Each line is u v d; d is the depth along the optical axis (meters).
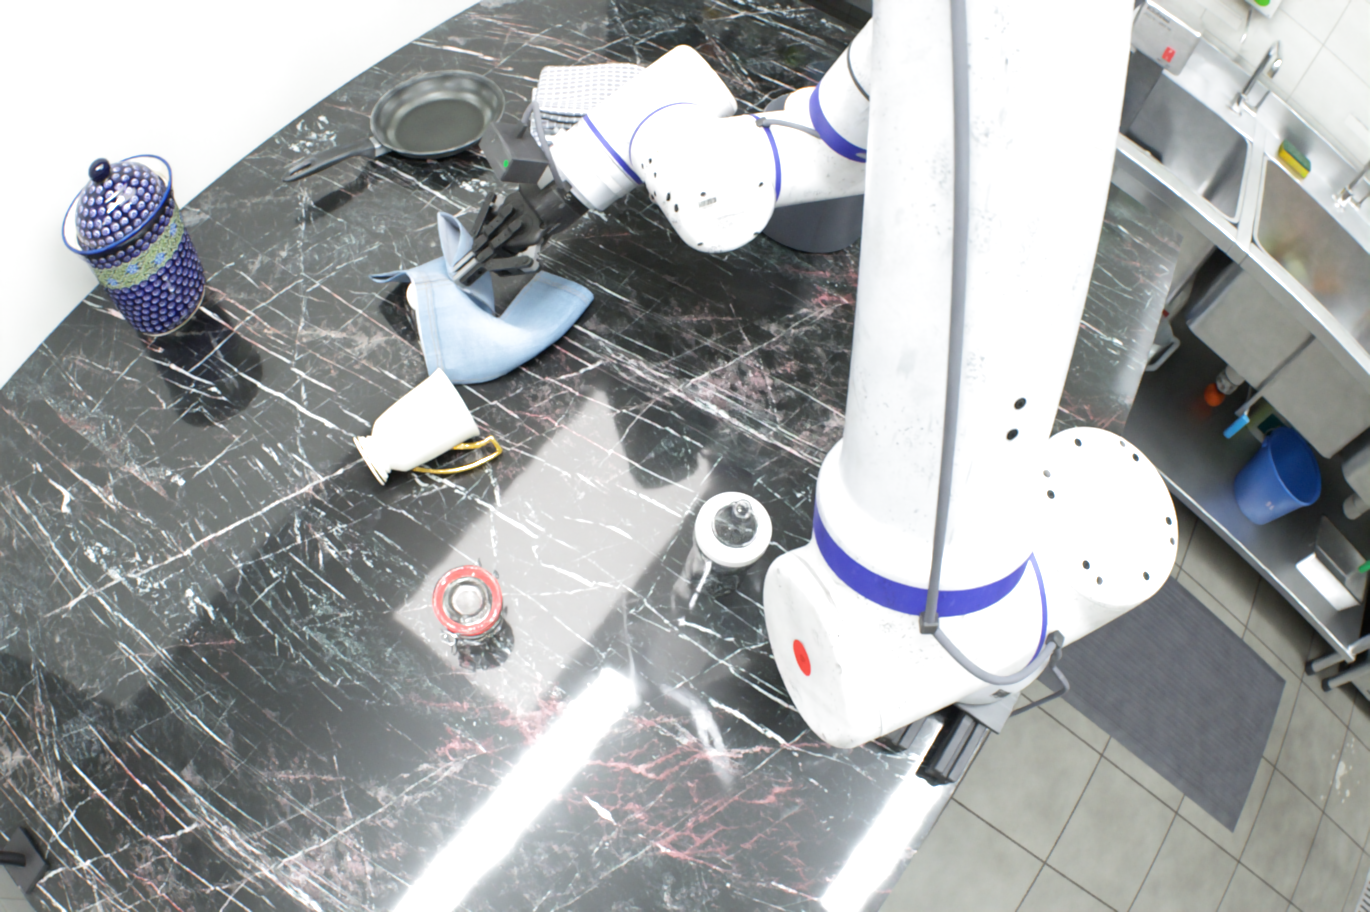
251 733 0.743
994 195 0.333
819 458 0.951
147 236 0.779
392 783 0.744
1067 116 0.301
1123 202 1.252
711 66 1.259
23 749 0.680
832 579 0.543
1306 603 1.686
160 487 0.845
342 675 0.785
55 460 0.839
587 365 0.973
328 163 1.027
